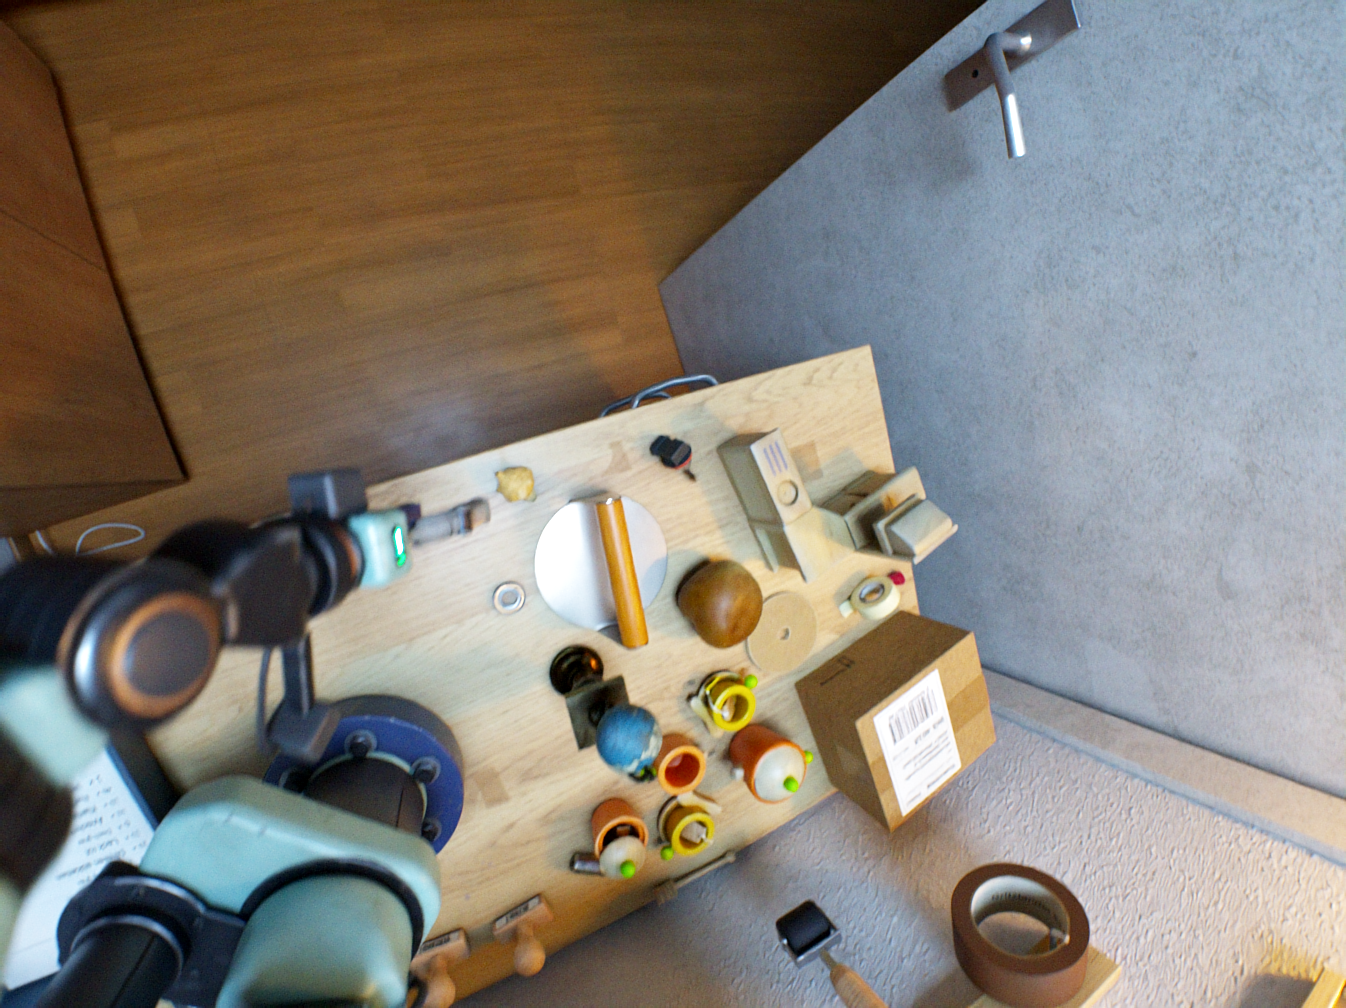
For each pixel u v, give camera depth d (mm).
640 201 1360
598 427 512
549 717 524
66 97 897
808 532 525
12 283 643
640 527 535
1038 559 677
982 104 523
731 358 1201
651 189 1367
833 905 534
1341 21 270
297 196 1085
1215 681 510
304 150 1078
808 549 527
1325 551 388
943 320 680
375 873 300
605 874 507
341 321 1147
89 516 1005
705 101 1394
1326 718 415
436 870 334
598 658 526
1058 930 402
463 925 513
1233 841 436
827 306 867
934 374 727
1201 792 486
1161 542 525
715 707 549
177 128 983
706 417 552
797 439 595
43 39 865
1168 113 383
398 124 1139
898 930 485
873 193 699
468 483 475
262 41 1017
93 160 934
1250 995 318
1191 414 459
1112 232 465
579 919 559
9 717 95
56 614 108
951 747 584
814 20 1489
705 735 591
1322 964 313
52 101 826
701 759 545
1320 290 338
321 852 289
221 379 1073
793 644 613
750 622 520
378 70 1109
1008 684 764
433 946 490
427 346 1217
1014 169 524
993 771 638
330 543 201
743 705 572
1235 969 339
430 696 481
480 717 499
